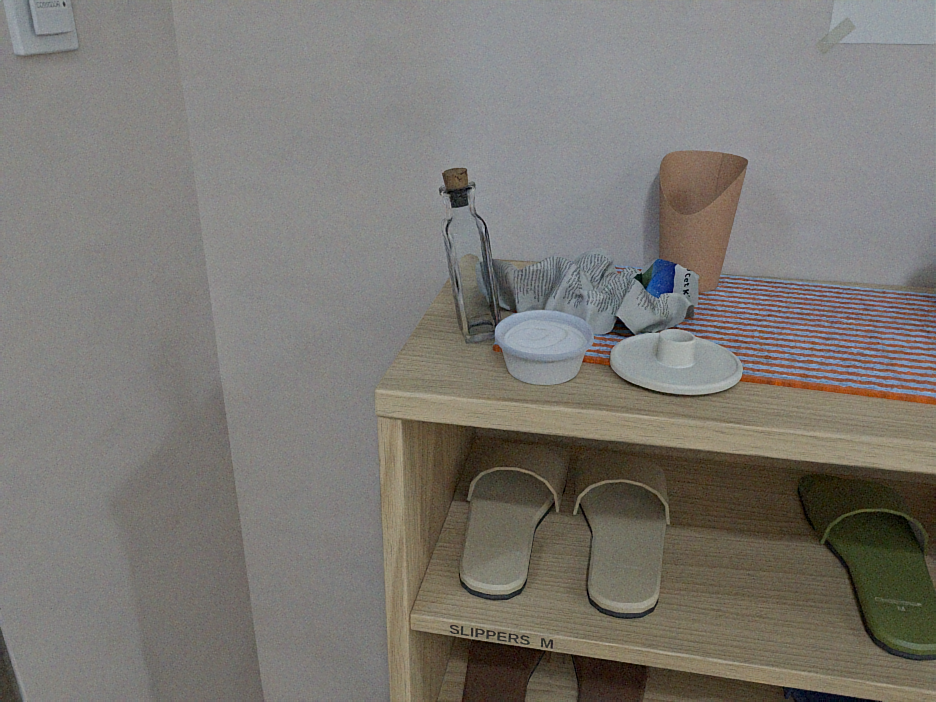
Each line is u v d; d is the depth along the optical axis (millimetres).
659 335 621
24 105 657
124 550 850
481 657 897
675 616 697
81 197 735
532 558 766
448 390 600
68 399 741
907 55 735
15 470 682
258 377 1017
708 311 736
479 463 863
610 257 795
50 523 731
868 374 618
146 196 835
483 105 828
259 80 864
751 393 597
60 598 754
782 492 867
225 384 1031
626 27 772
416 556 707
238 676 1156
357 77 842
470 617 695
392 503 646
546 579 739
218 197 928
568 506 842
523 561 737
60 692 766
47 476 722
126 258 810
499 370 631
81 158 731
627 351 642
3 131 637
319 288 949
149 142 832
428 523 745
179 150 889
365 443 1024
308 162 890
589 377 621
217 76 872
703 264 764
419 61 823
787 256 828
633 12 766
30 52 649
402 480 637
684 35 765
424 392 598
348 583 1124
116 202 786
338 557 1109
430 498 744
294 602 1159
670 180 794
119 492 832
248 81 867
